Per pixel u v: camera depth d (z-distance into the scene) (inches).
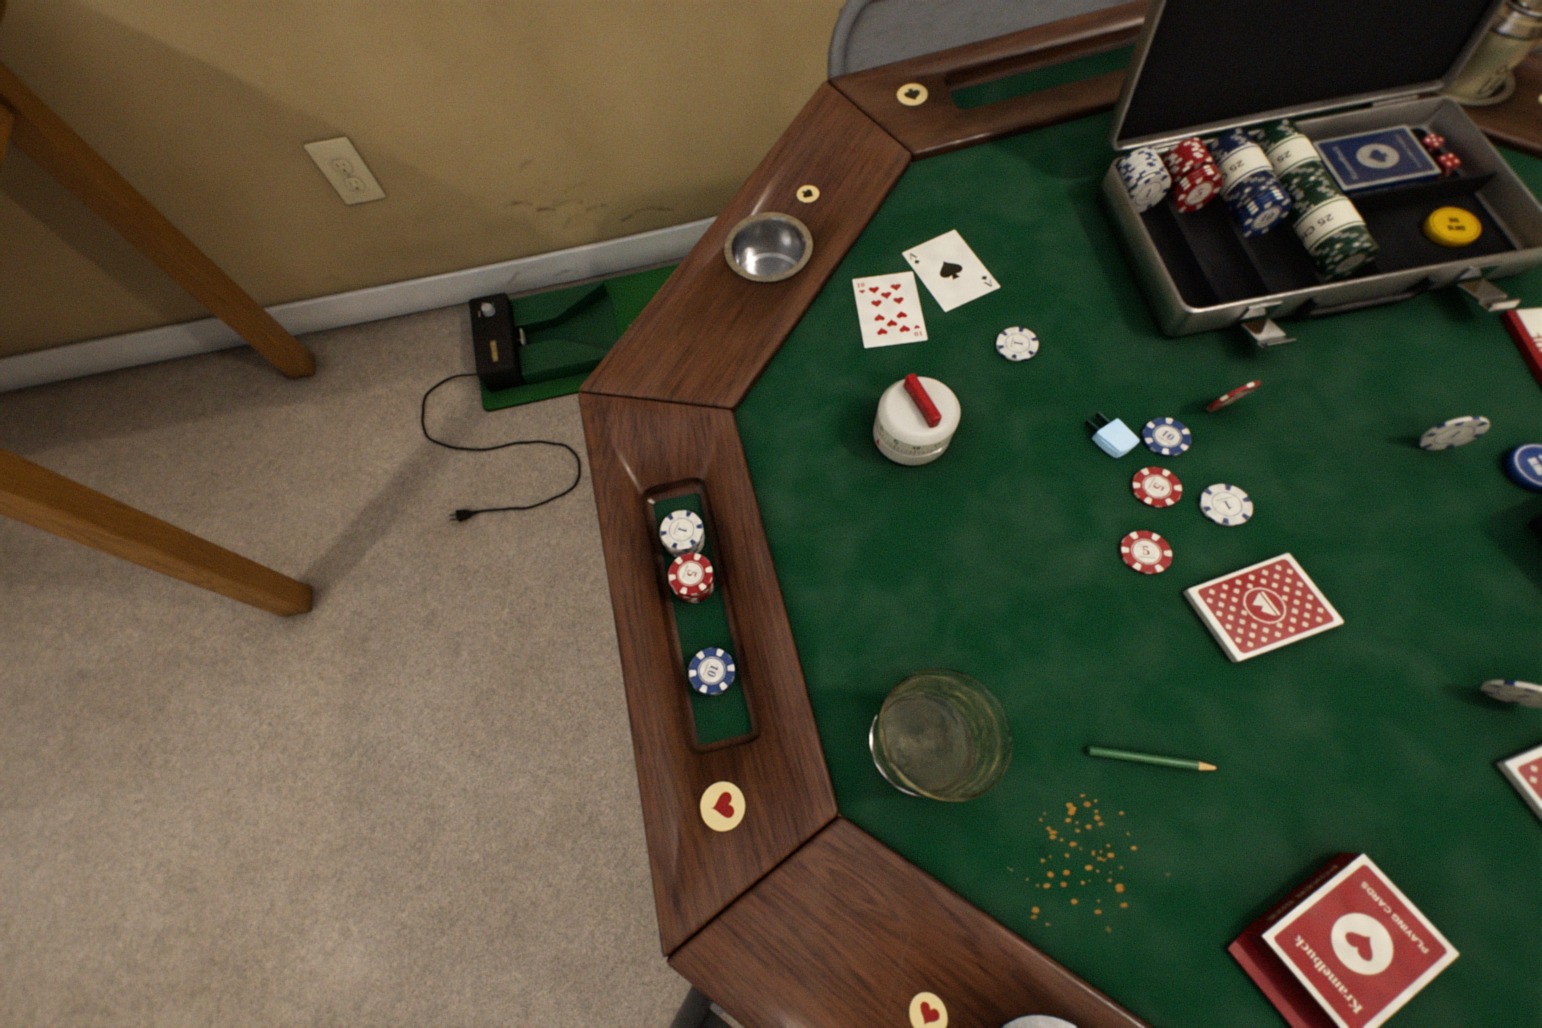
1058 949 17.80
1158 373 24.11
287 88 47.89
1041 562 21.75
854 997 17.35
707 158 58.87
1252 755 19.26
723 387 24.72
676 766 19.70
